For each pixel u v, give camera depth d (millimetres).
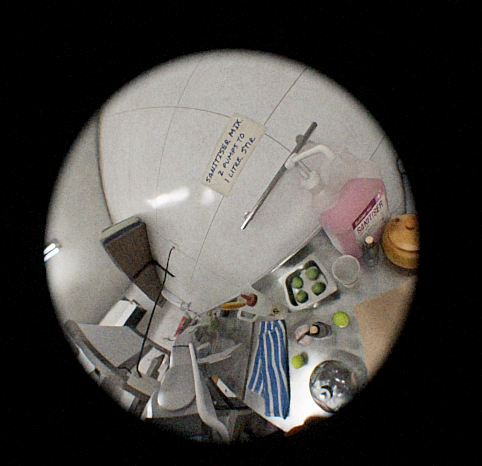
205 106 110
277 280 417
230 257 431
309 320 174
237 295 639
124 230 346
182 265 598
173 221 394
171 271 727
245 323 423
